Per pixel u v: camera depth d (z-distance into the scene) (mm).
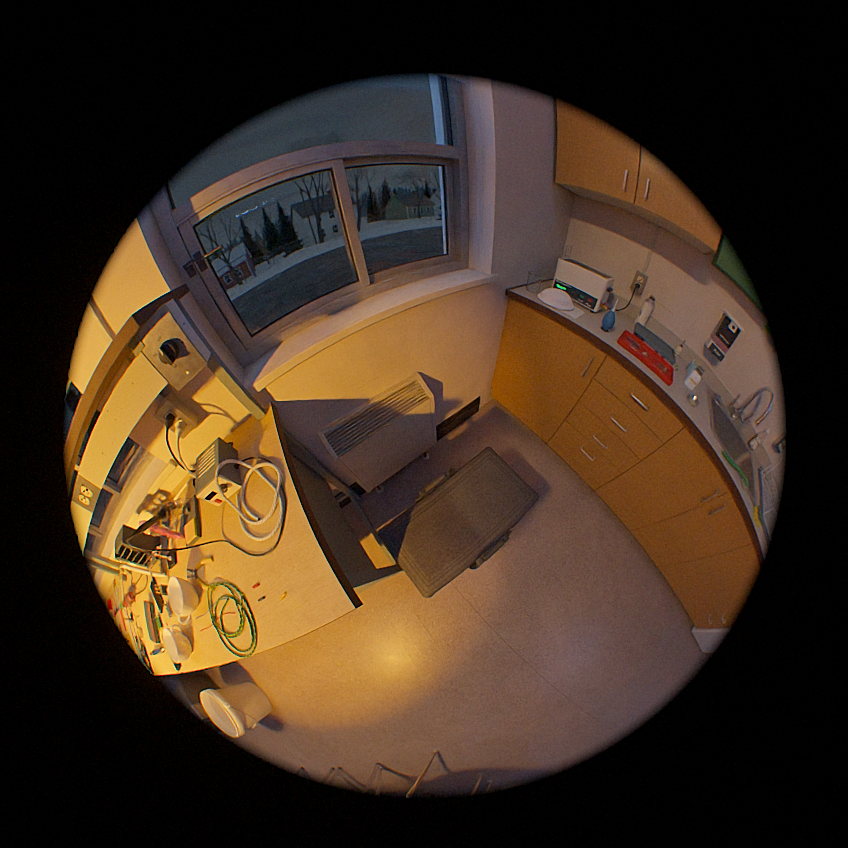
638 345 581
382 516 1217
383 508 1243
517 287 837
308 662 707
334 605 271
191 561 286
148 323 93
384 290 654
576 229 653
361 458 859
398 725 472
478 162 333
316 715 458
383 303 596
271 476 409
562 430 1080
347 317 570
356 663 734
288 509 367
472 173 387
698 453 385
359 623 878
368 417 886
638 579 757
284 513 358
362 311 580
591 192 334
